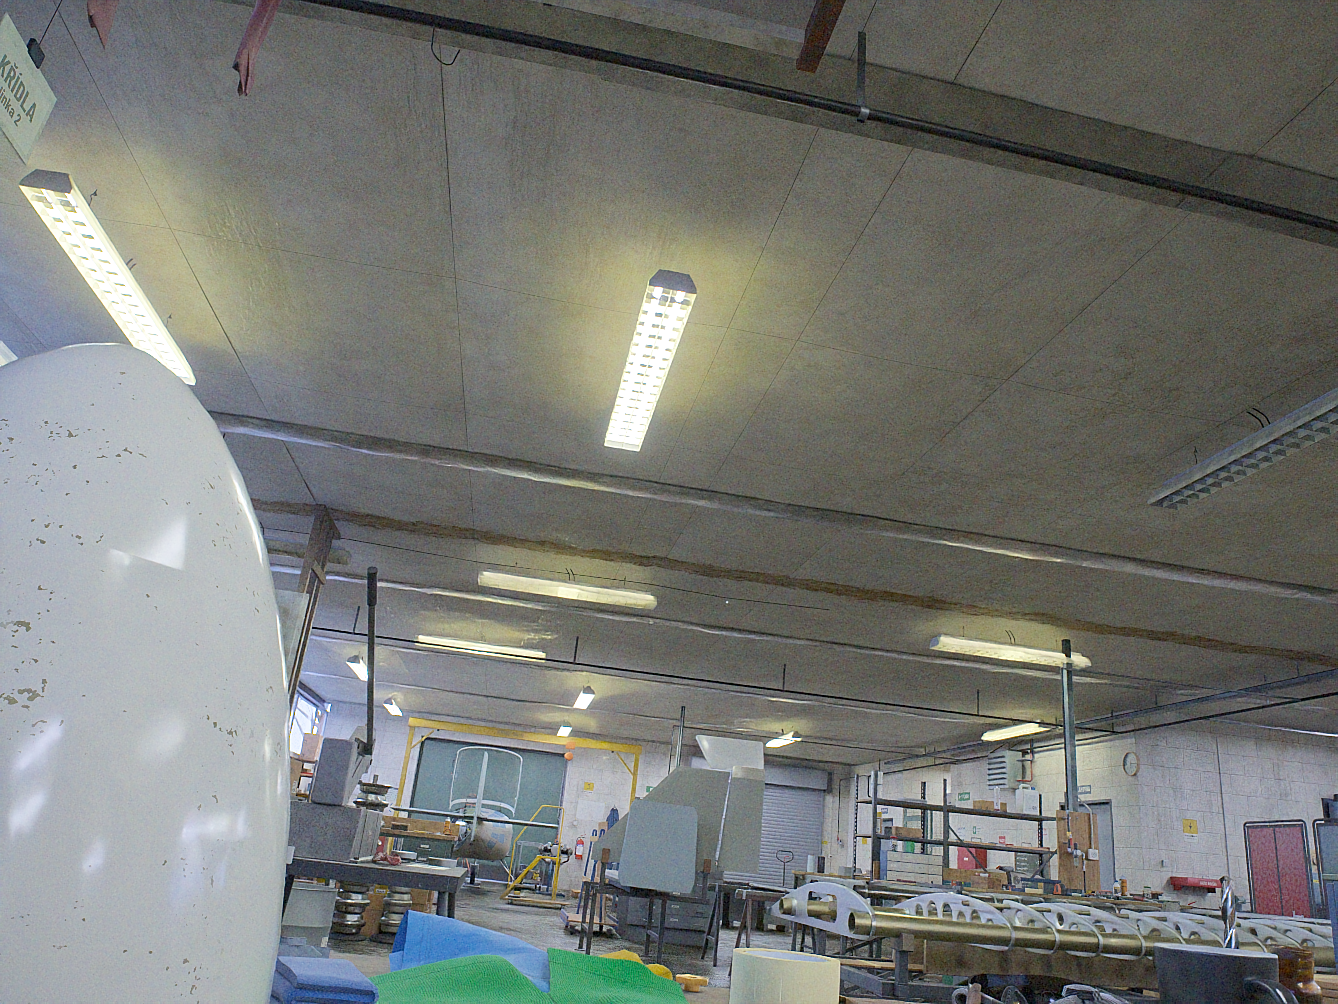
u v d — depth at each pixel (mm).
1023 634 8613
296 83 3009
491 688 15072
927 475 5465
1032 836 13186
